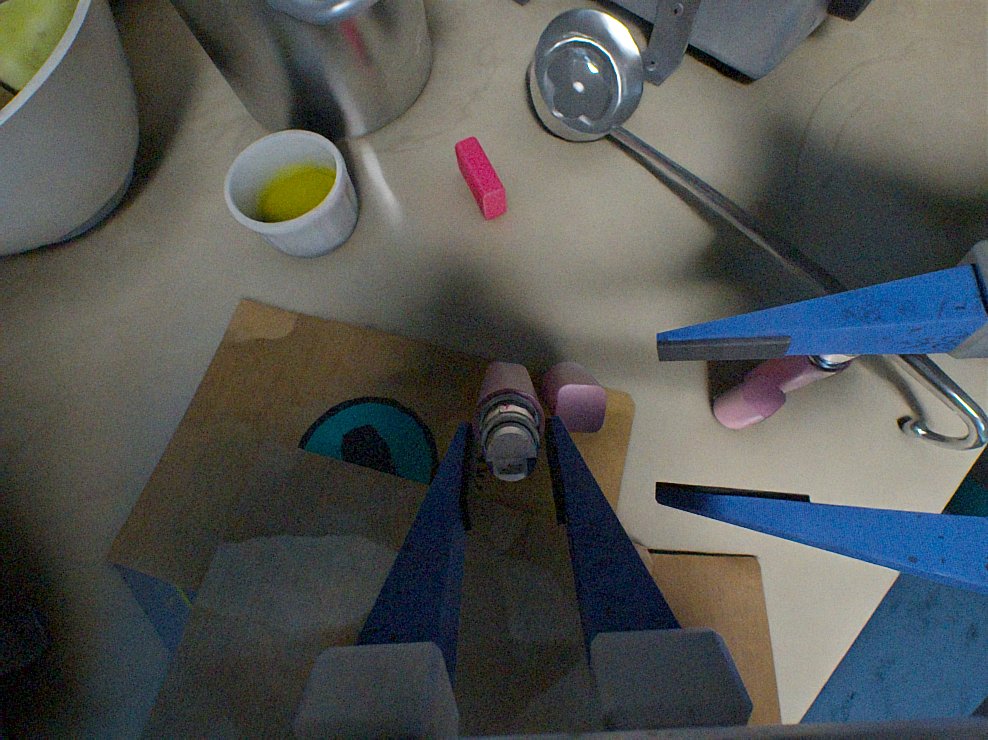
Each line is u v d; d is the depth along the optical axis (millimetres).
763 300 239
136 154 276
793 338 107
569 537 97
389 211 274
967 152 262
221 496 219
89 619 209
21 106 183
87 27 202
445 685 67
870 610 190
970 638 644
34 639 204
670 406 224
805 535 88
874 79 284
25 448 238
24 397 248
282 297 259
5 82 230
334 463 219
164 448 234
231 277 266
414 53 276
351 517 210
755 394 190
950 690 626
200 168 295
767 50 254
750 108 283
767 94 285
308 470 219
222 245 274
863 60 290
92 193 245
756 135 275
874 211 253
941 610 658
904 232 247
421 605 74
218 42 234
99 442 237
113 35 229
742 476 211
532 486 211
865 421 216
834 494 206
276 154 254
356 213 262
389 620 72
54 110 198
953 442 194
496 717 181
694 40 279
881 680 635
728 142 275
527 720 180
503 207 262
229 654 195
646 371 231
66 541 221
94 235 283
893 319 96
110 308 264
